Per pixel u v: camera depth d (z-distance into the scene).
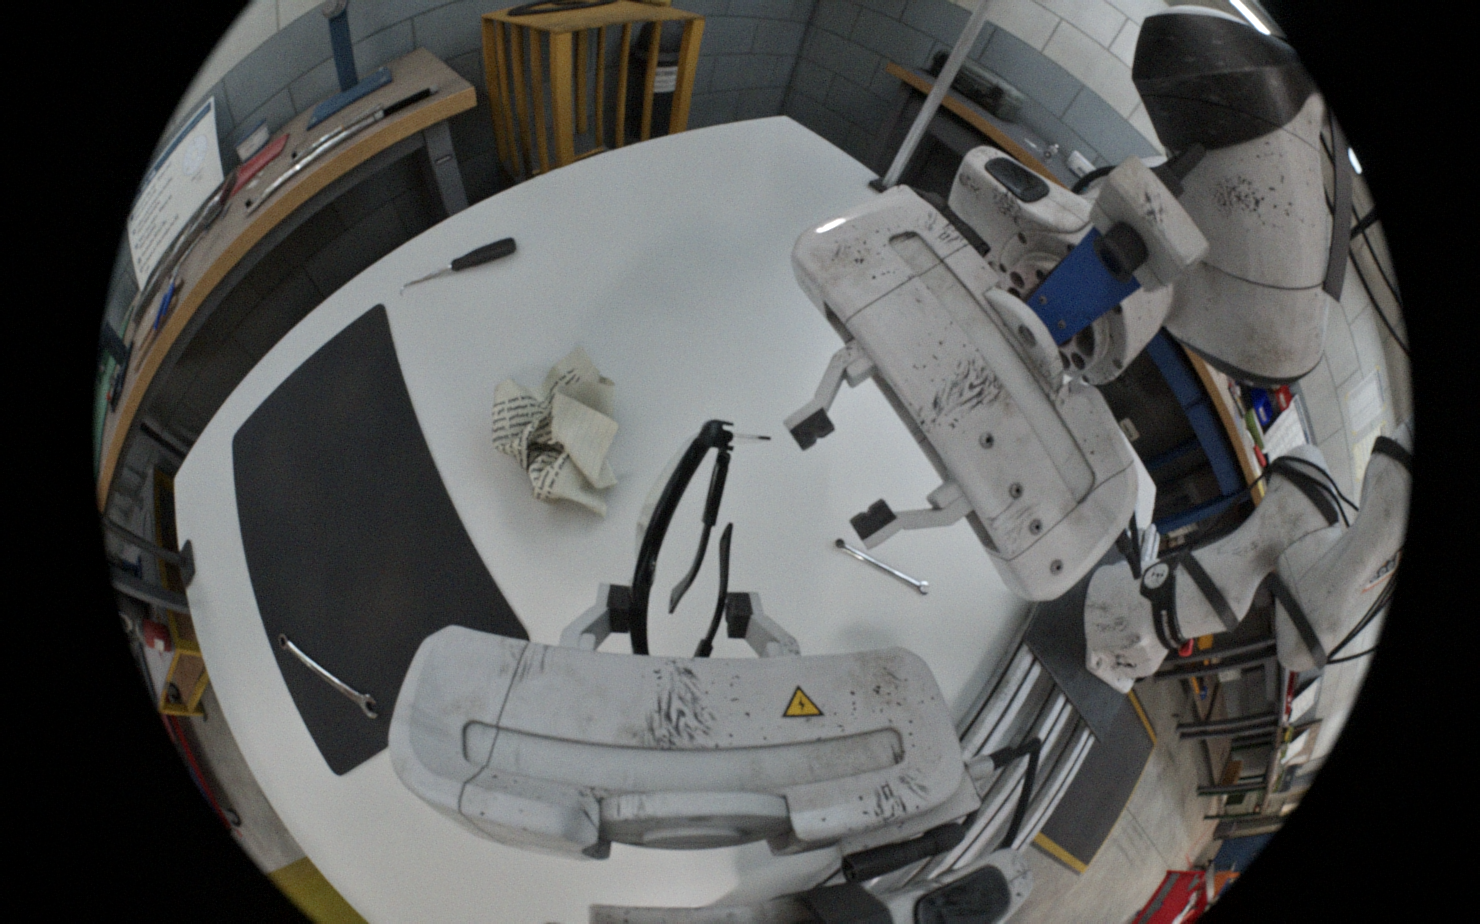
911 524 0.156
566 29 0.420
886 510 0.159
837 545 0.403
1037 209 0.134
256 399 0.277
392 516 0.304
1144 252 0.074
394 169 0.771
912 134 0.611
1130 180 0.064
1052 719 0.323
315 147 0.262
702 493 0.401
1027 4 0.657
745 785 0.090
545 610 0.319
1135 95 0.616
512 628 0.300
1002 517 0.140
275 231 0.262
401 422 0.343
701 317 0.489
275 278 0.597
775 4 1.140
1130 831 0.713
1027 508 0.138
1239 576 0.184
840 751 0.104
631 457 0.399
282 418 0.287
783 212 0.621
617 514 0.373
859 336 0.163
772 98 1.716
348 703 0.202
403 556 0.293
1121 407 1.383
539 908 0.160
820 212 0.645
